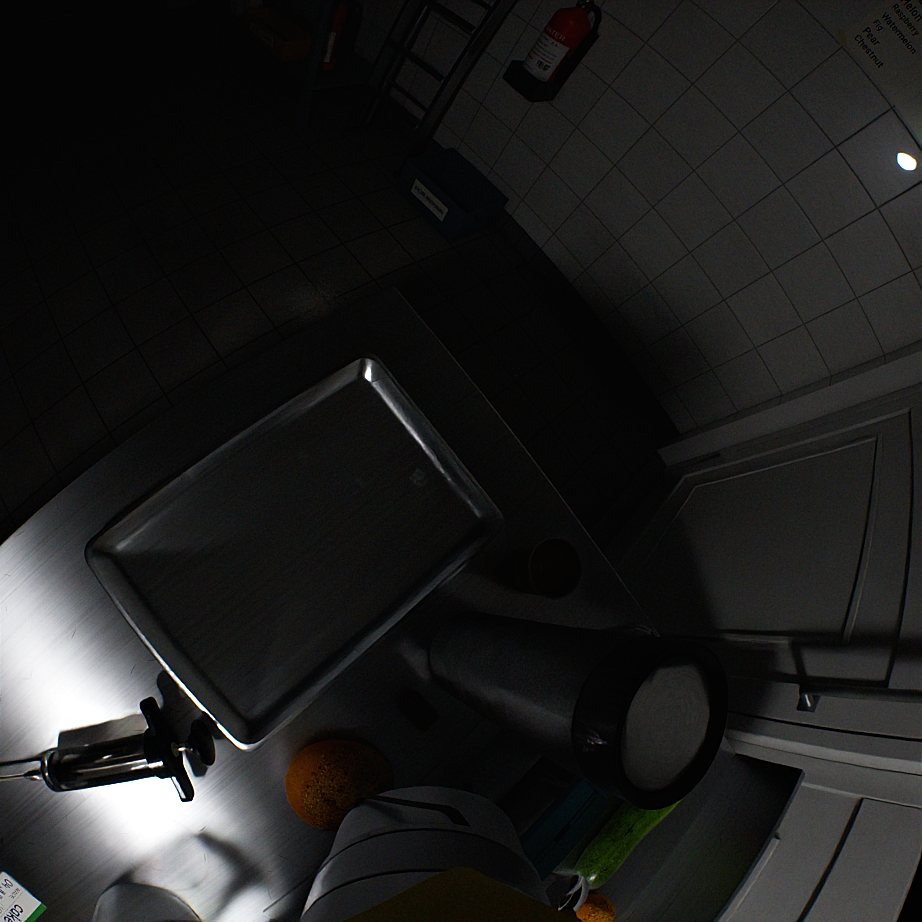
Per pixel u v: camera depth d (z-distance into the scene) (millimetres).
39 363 881
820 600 618
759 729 500
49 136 918
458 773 285
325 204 1355
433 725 291
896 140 482
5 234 838
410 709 272
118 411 974
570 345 1650
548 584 332
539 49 870
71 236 955
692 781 133
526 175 1379
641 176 1095
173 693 228
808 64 510
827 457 924
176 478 245
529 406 1502
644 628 296
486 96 1216
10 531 784
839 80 485
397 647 295
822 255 844
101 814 182
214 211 1181
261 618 262
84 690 202
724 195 951
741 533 987
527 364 1540
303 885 221
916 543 497
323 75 1232
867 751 331
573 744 140
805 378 1113
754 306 1112
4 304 835
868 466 759
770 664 601
